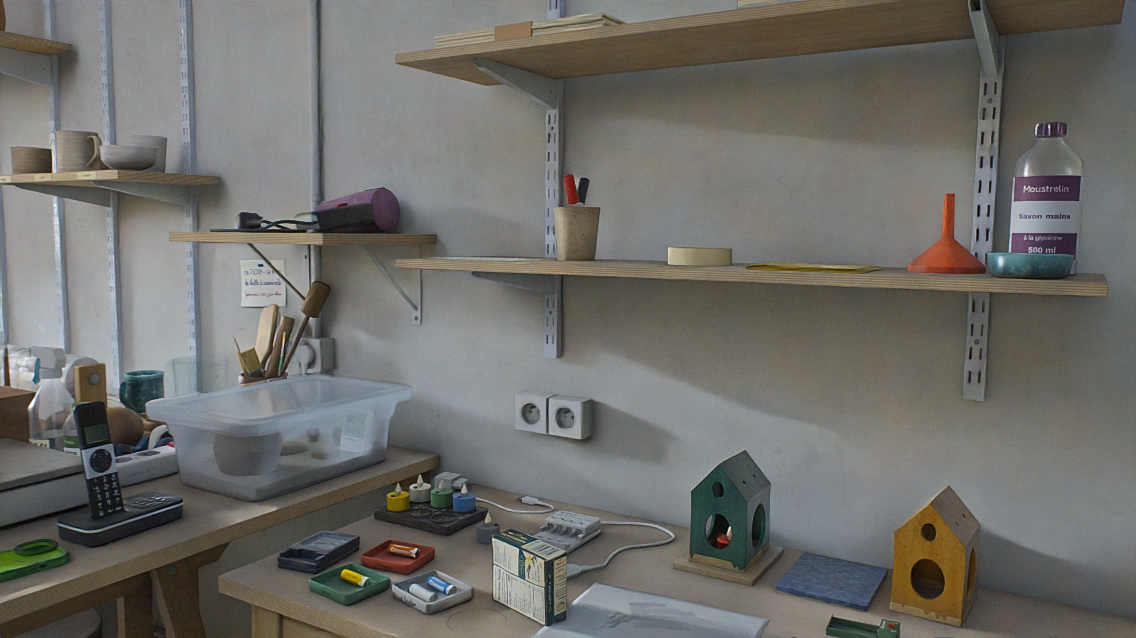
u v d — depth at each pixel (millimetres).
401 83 1661
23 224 2419
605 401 1476
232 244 1956
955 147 1162
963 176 1159
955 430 1188
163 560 1170
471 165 1588
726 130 1328
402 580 1138
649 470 1441
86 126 2223
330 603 1103
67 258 2315
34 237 2394
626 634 1026
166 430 1589
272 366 1802
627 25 1120
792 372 1302
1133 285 1068
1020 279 914
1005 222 1137
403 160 1672
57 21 2257
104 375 1835
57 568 1095
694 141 1356
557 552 1051
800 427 1301
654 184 1398
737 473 1220
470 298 1612
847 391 1261
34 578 1063
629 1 1397
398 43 1657
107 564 1110
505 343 1577
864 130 1221
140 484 1456
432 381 1675
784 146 1283
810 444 1295
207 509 1330
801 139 1269
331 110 1763
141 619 1624
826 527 1292
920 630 1045
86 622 2040
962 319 1173
